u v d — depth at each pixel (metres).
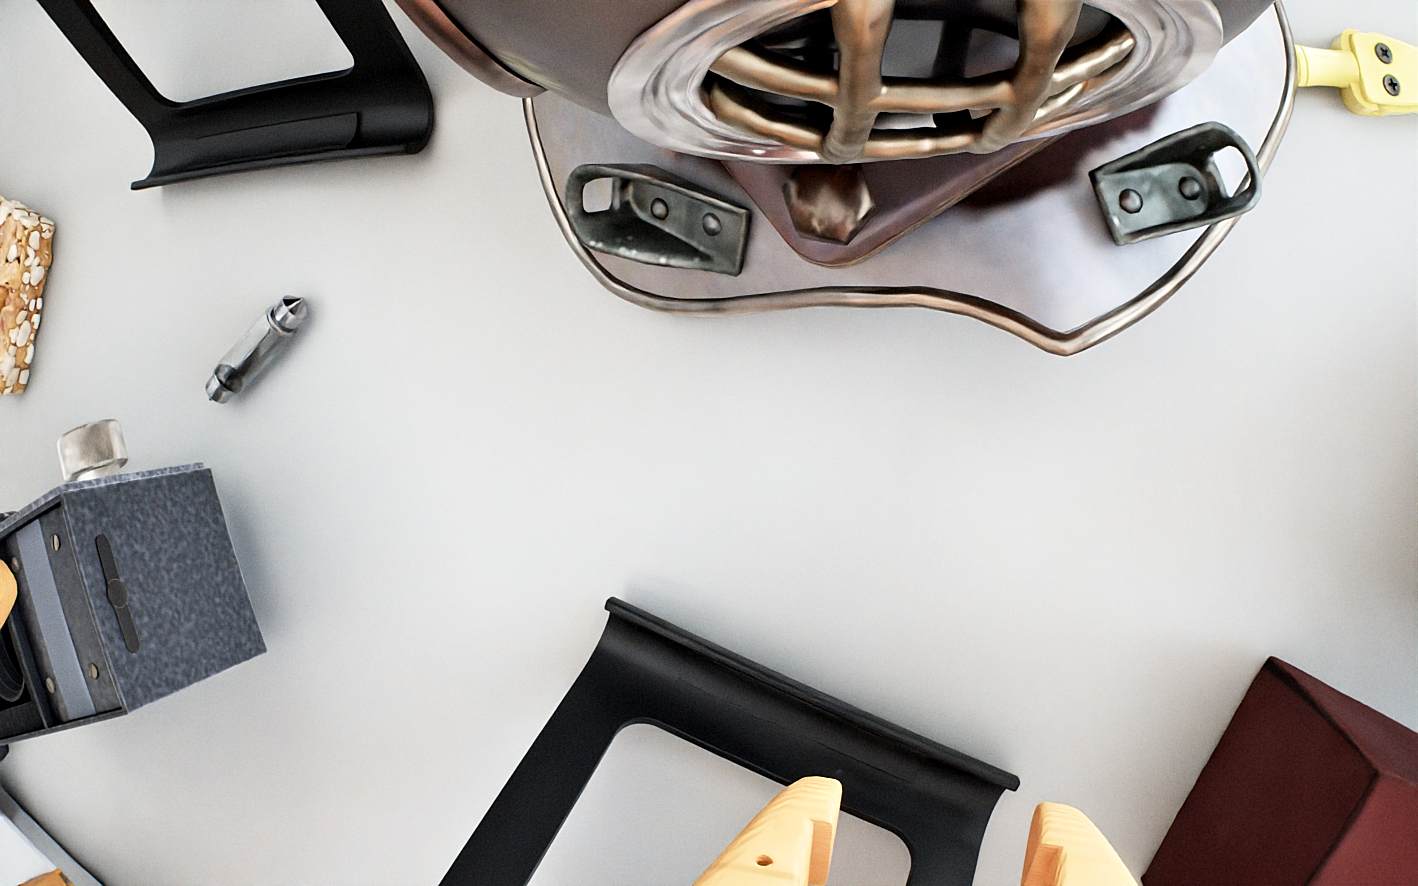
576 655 0.177
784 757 0.165
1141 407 0.153
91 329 0.192
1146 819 0.161
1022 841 0.166
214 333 0.184
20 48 0.191
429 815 0.189
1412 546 0.146
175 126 0.173
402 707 0.186
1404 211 0.138
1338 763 0.115
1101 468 0.155
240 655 0.167
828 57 0.066
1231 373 0.149
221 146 0.174
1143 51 0.060
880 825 0.160
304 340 0.180
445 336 0.174
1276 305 0.146
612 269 0.156
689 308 0.145
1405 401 0.143
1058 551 0.159
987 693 0.164
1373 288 0.142
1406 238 0.139
